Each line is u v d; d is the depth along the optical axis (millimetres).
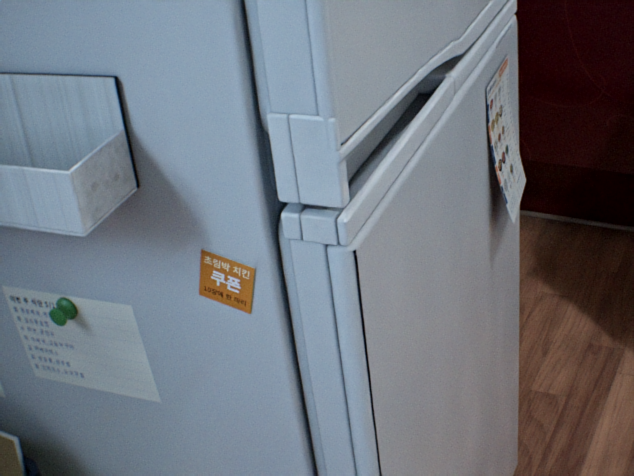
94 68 646
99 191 640
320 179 633
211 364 765
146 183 686
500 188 1086
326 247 667
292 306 715
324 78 592
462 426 1047
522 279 1964
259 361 744
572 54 1888
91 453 897
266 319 717
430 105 803
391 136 803
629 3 1785
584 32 1854
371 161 765
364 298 694
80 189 619
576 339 1779
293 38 586
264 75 617
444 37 810
